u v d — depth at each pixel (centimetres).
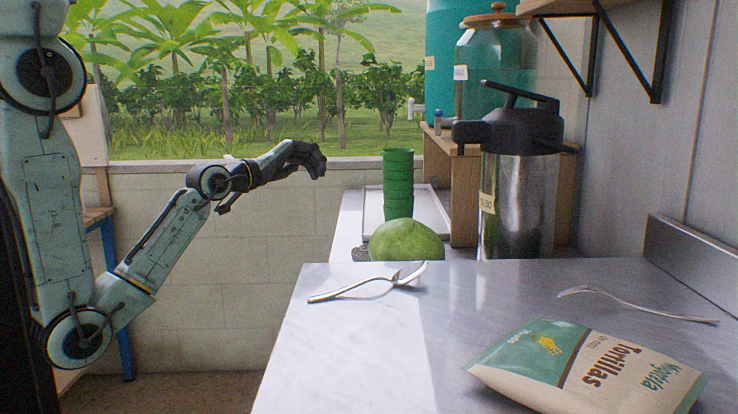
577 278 81.3
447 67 153.4
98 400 201.9
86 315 81.4
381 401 51.6
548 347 53.5
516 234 97.9
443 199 175.4
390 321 68.2
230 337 215.6
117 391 207.3
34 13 67.1
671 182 86.6
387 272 85.1
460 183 122.8
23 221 74.3
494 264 87.7
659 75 86.5
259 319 213.5
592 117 116.5
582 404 45.9
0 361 87.2
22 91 69.5
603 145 111.3
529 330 58.7
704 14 76.6
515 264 87.6
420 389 53.5
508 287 78.3
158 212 201.6
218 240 204.7
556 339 55.0
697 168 79.8
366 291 77.8
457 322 67.6
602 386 47.5
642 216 95.9
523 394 49.3
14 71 68.5
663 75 86.2
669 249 82.0
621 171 103.5
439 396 52.3
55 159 74.9
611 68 107.1
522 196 95.9
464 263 88.5
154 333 214.9
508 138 93.9
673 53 85.6
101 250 205.4
